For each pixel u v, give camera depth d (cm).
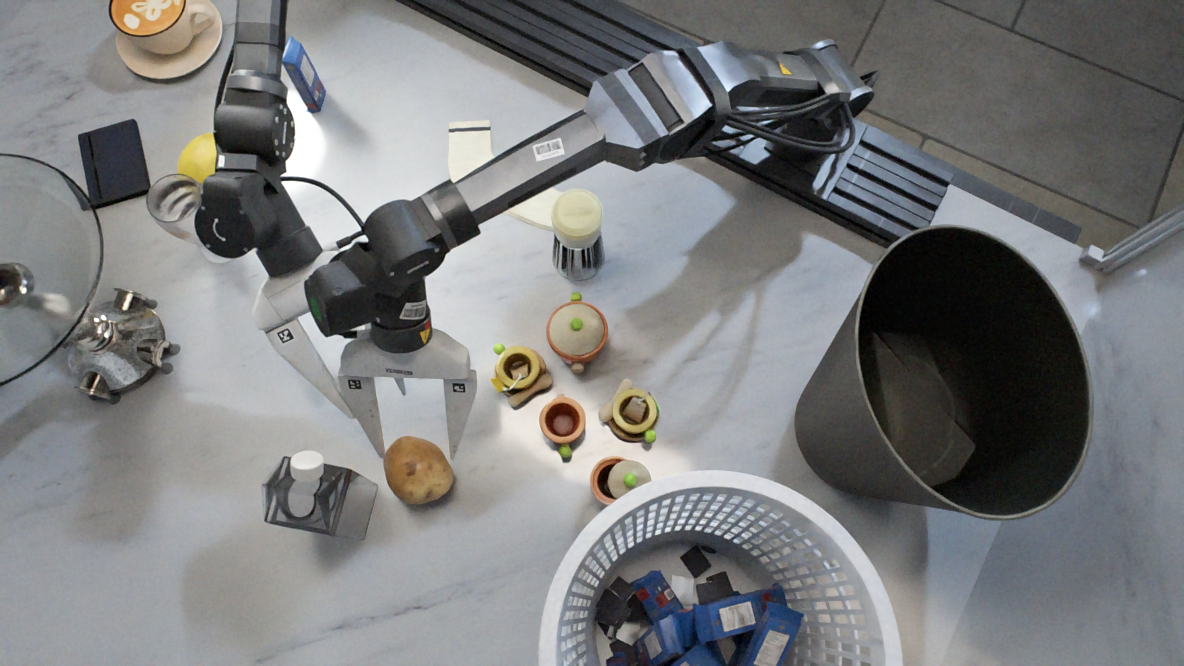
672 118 73.0
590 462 97.4
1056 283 103.9
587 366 100.9
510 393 98.9
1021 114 212.3
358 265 72.3
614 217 106.9
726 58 75.4
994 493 75.3
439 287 104.2
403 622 92.1
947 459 86.6
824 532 68.6
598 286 104.1
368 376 84.6
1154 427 75.0
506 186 71.4
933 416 88.0
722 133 106.6
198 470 97.4
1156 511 68.0
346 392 86.9
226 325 102.8
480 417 99.1
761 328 102.3
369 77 113.5
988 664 80.7
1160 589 62.4
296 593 93.1
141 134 111.0
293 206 81.8
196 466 97.5
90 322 91.9
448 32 115.7
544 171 71.6
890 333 91.8
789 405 99.3
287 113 78.2
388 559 94.2
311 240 82.5
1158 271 90.9
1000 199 107.7
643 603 87.0
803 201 105.9
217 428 98.9
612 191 108.1
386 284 73.7
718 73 74.6
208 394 100.2
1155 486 70.0
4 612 92.7
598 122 72.3
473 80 113.3
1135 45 218.4
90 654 91.3
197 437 98.6
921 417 88.5
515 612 92.4
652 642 82.6
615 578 93.1
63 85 113.4
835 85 86.4
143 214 107.5
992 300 79.1
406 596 93.0
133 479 97.1
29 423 99.2
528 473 97.1
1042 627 75.0
